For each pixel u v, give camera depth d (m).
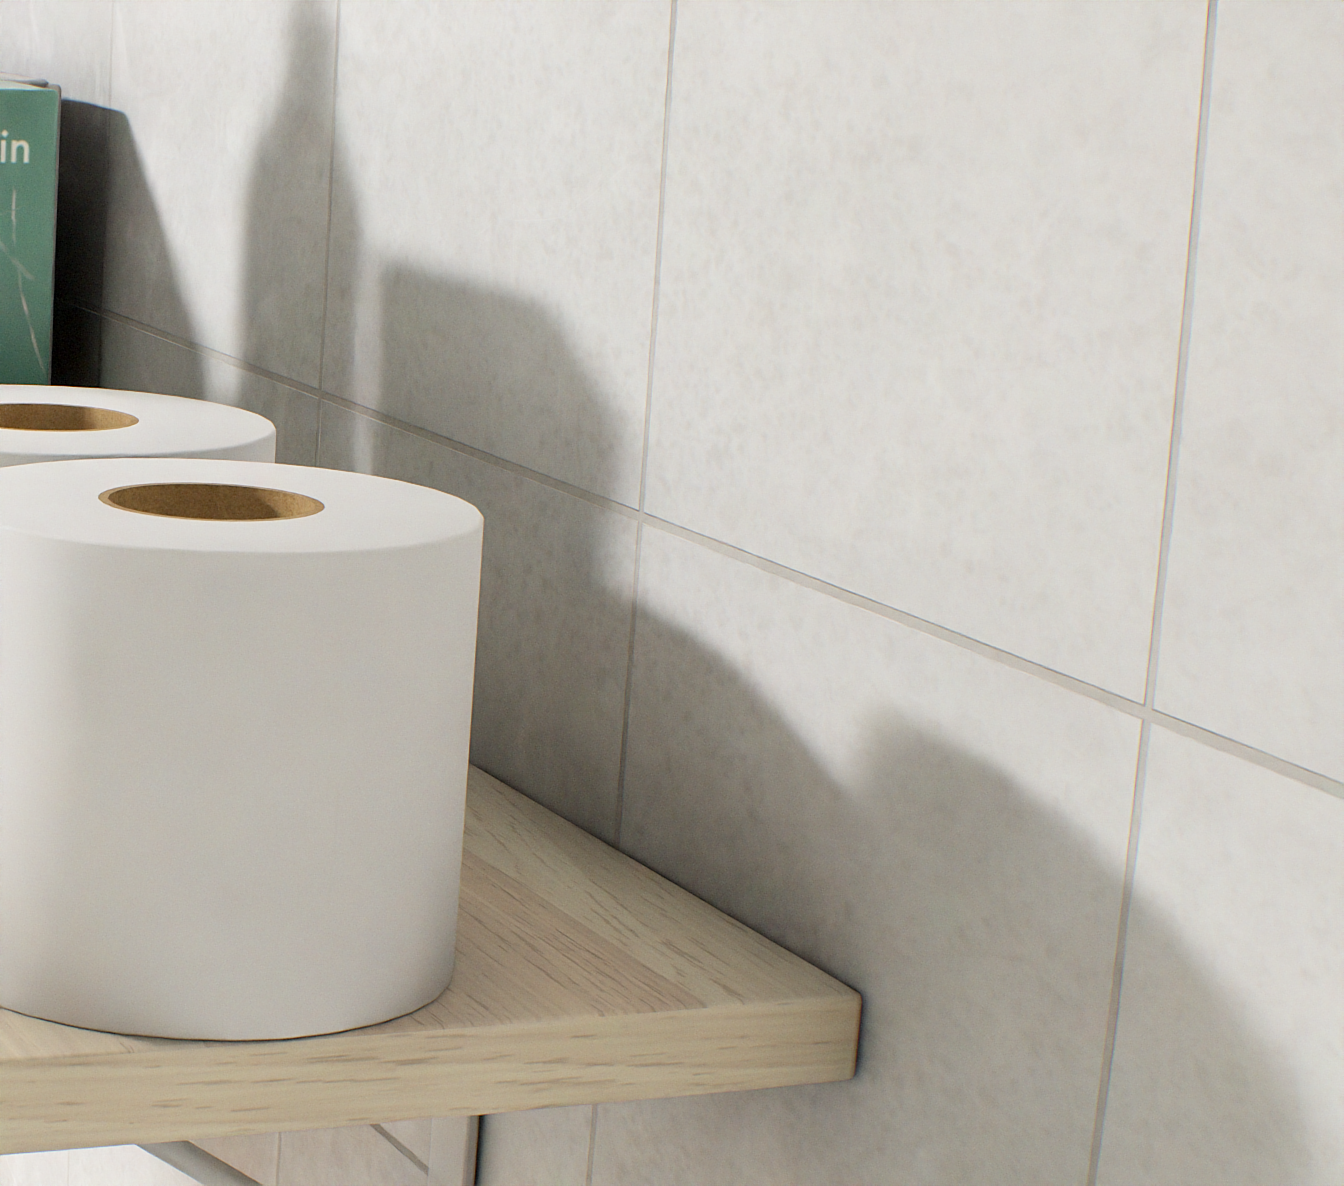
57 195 1.123
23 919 0.646
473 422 0.860
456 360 0.868
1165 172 0.576
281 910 0.635
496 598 0.850
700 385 0.743
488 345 0.849
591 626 0.799
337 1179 0.964
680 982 0.685
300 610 0.623
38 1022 0.646
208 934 0.634
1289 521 0.547
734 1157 0.739
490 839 0.790
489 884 0.752
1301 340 0.542
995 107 0.627
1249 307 0.555
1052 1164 0.619
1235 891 0.564
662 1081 0.670
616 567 0.786
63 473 0.699
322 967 0.641
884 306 0.668
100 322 1.145
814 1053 0.681
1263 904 0.557
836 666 0.691
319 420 0.960
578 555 0.805
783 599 0.712
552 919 0.727
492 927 0.719
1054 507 0.614
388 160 0.906
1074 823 0.610
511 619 0.842
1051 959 0.619
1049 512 0.615
